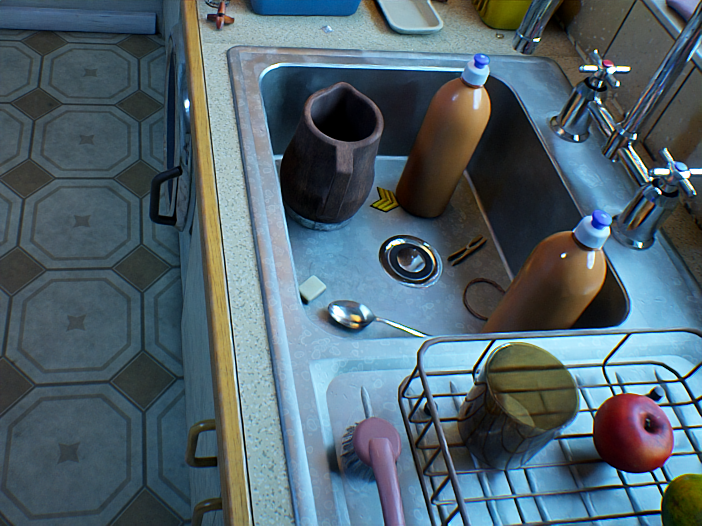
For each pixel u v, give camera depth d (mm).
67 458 1496
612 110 1077
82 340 1685
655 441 638
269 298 754
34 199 1953
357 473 648
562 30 1214
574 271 787
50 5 2411
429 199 1069
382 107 1117
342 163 917
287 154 1023
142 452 1527
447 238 1080
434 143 1005
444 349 744
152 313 1762
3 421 1530
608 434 650
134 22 2483
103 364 1652
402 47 1112
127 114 2235
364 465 654
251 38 1073
